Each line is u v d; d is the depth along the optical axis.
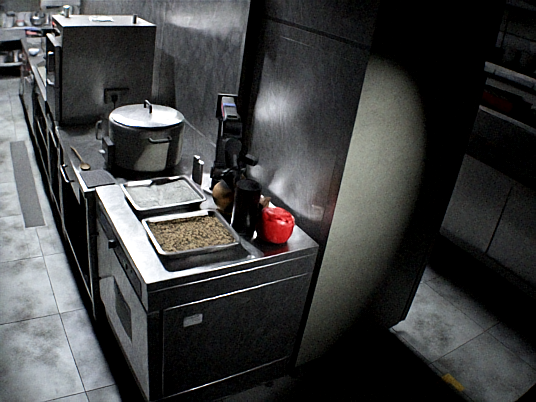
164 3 2.913
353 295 2.181
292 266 1.840
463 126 2.047
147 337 1.605
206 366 1.854
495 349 2.669
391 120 1.757
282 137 2.058
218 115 1.981
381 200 1.952
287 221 1.784
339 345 2.343
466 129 2.079
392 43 1.578
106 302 2.178
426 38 1.657
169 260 1.628
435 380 2.396
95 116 2.842
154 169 2.261
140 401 2.035
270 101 2.102
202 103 2.586
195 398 1.921
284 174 2.082
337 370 2.405
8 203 3.391
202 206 2.015
